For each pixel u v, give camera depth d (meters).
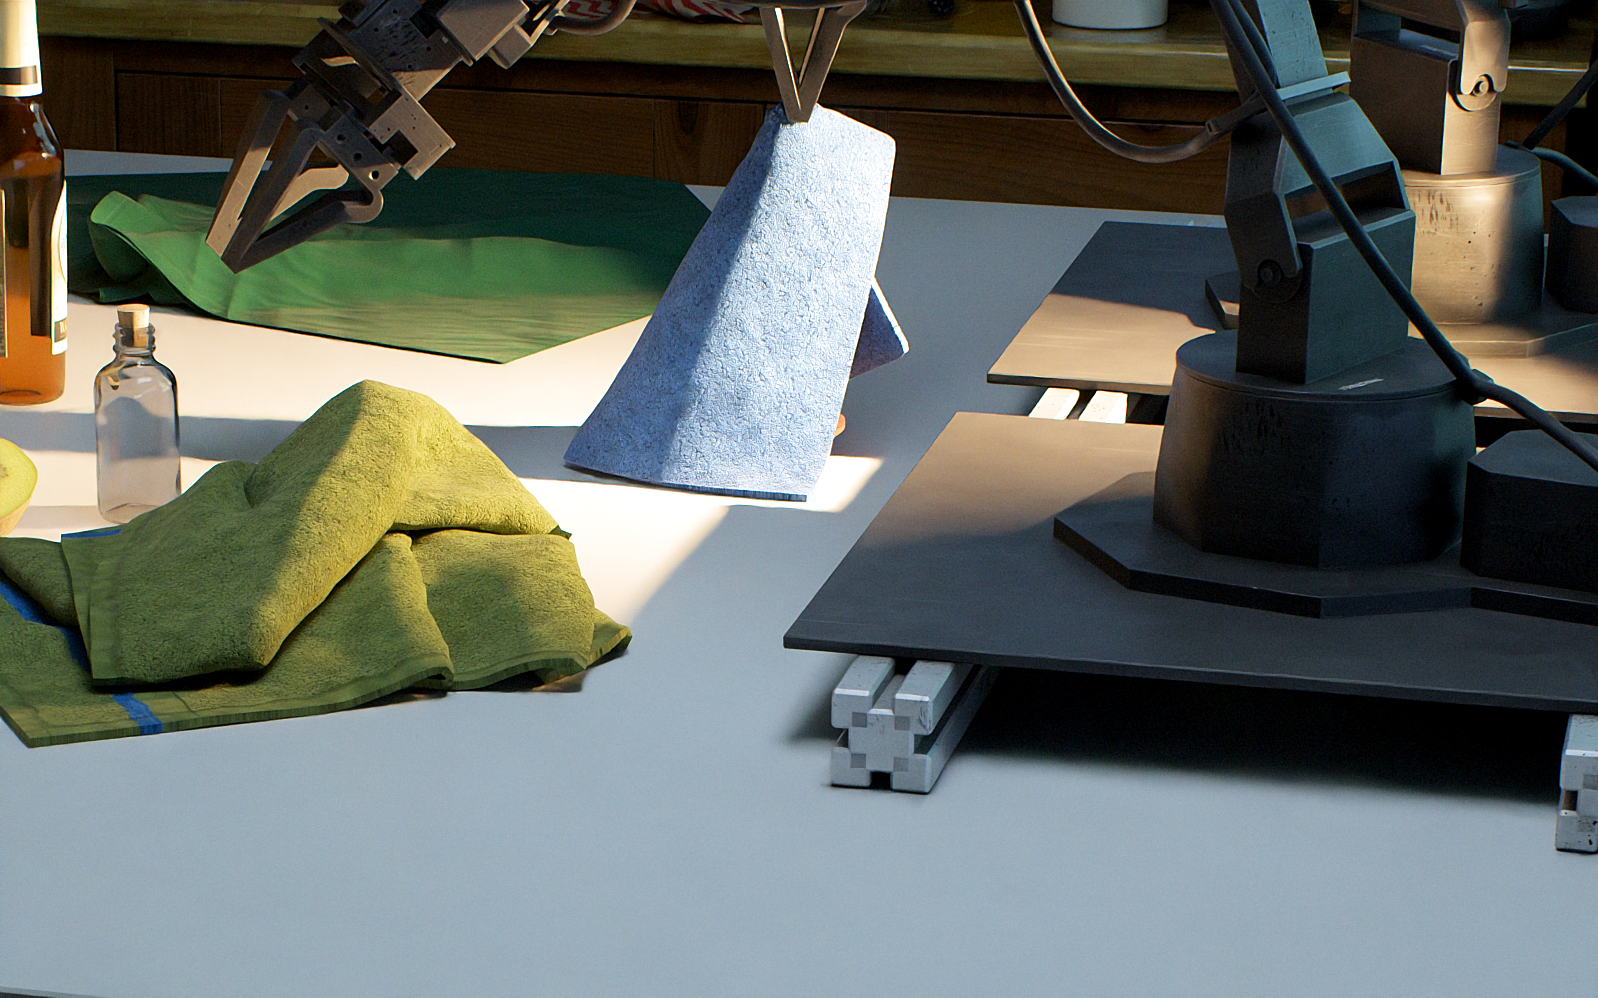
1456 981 1.571
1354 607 1.825
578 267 2.589
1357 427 1.844
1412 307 1.820
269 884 1.656
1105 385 2.205
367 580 1.922
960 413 2.139
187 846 1.695
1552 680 1.747
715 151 3.141
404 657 1.867
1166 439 1.907
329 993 1.554
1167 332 2.301
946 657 1.784
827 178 2.179
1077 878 1.667
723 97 3.127
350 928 1.613
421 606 1.903
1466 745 1.818
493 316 2.521
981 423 2.121
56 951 1.590
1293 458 1.850
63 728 1.814
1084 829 1.719
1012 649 1.781
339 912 1.629
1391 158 1.903
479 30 2.057
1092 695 1.877
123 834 1.707
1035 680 1.897
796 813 1.734
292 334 2.486
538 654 1.876
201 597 1.888
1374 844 1.705
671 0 3.105
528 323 2.505
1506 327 2.276
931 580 1.872
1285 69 1.856
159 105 3.225
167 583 1.901
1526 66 2.974
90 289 2.568
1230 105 3.047
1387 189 1.909
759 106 3.123
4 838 1.702
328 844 1.698
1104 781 1.773
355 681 1.859
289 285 2.553
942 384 2.387
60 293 2.315
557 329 2.492
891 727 1.749
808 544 2.092
